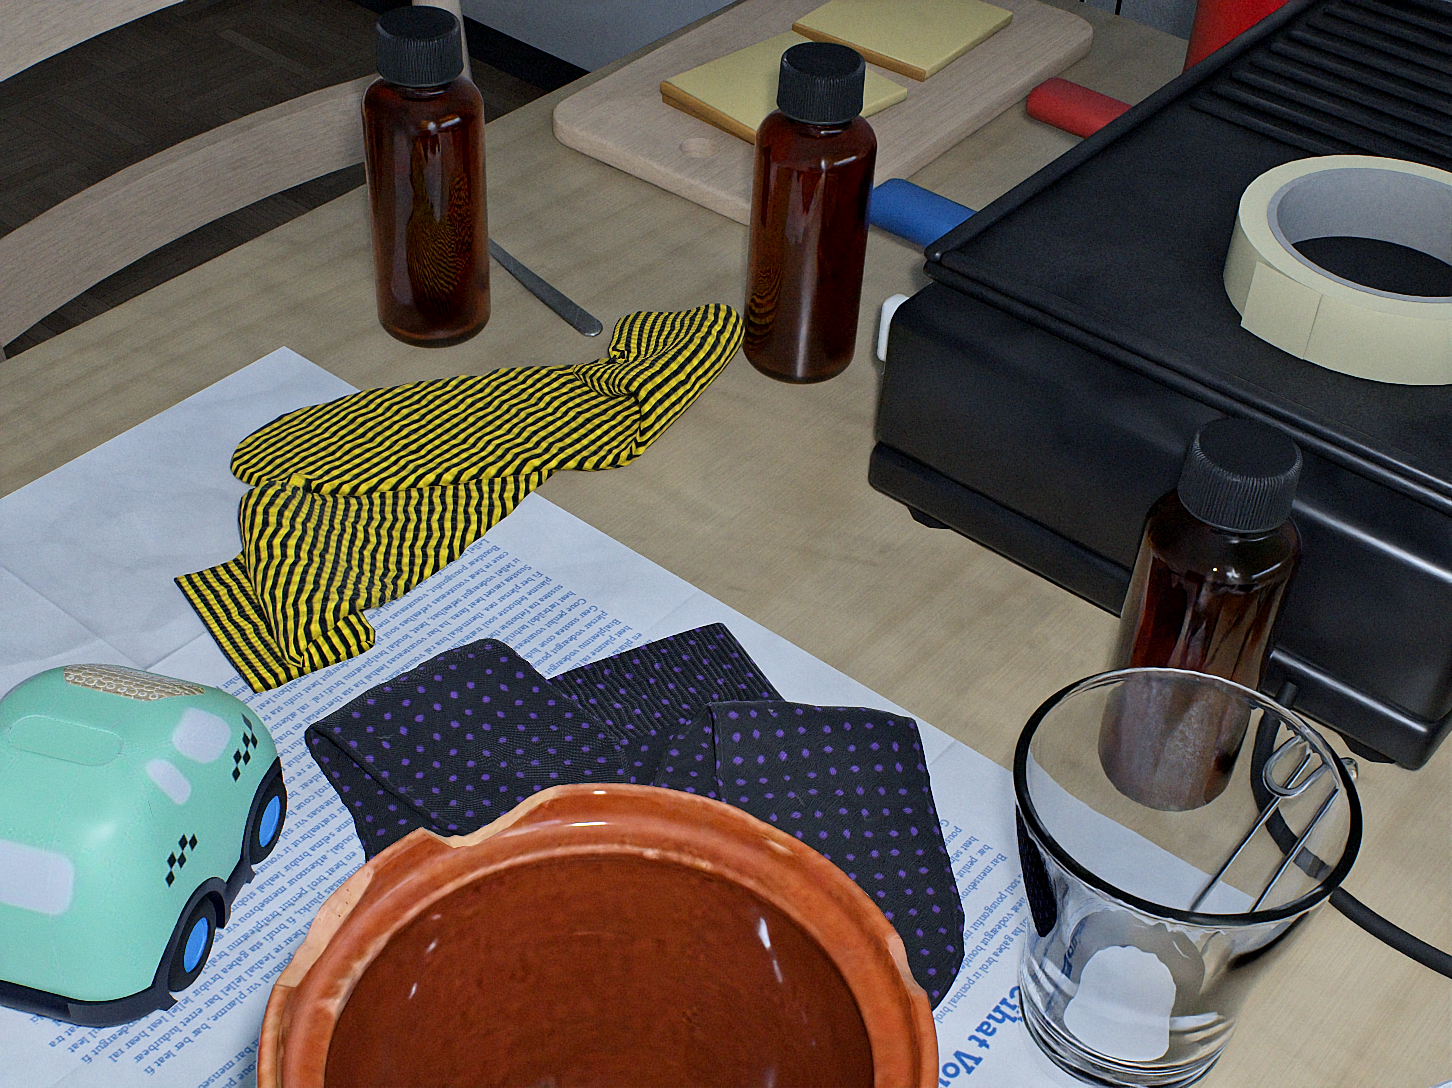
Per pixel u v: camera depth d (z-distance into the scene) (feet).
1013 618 2.202
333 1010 1.258
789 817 1.916
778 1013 1.418
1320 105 2.477
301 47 8.398
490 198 2.824
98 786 1.649
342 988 1.271
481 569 2.215
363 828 1.911
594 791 1.372
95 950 1.651
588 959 1.454
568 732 2.010
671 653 2.115
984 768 2.022
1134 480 2.037
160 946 1.687
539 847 1.368
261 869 1.876
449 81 2.320
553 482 2.343
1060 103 2.787
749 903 1.371
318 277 2.648
